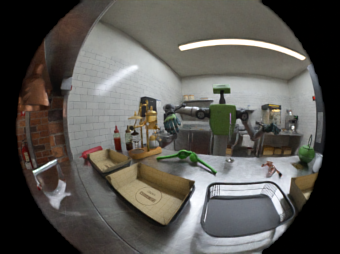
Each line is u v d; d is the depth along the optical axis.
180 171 0.387
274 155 1.345
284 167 0.192
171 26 0.850
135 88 1.311
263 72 1.477
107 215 0.121
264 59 0.979
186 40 1.185
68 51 0.089
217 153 0.847
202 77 2.671
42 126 0.310
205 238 0.081
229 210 0.140
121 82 1.065
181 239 0.088
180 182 0.251
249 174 0.271
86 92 0.663
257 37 0.551
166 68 2.097
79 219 0.064
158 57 1.748
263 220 0.057
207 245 0.062
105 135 0.928
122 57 0.977
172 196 0.228
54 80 0.159
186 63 2.048
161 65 1.887
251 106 2.036
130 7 0.377
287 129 1.244
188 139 2.329
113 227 0.093
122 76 1.060
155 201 0.206
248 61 1.338
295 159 0.180
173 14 0.601
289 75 0.825
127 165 0.370
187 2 0.370
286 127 1.296
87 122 0.716
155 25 0.811
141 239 0.082
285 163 0.213
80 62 0.492
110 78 0.902
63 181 0.130
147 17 0.625
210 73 2.480
